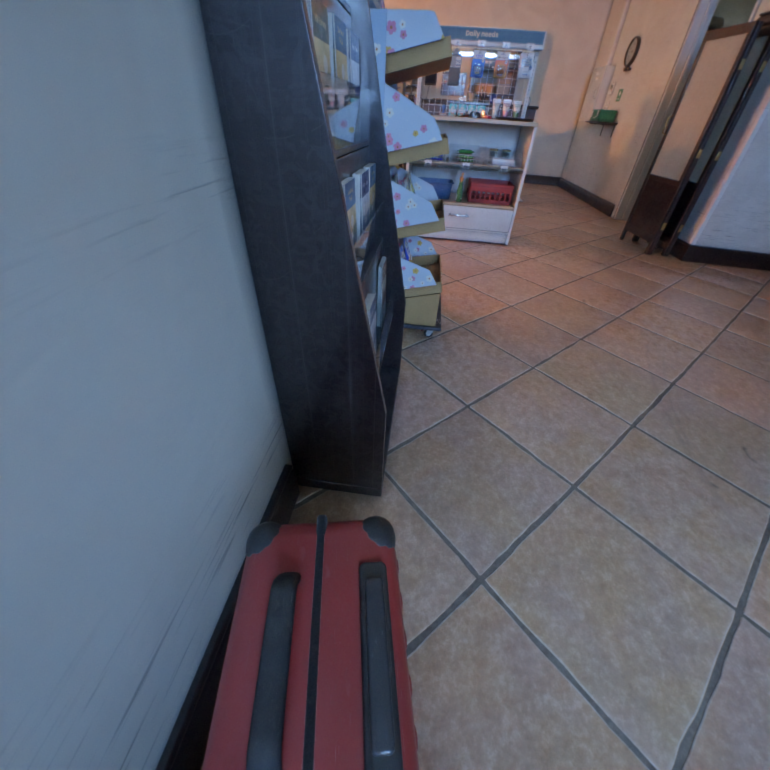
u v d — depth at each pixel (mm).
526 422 1260
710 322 1998
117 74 302
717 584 826
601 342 1744
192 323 459
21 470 262
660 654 709
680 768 572
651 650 715
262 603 376
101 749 362
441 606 774
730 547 904
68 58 257
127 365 359
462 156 2681
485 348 1646
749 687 662
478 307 1993
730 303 2247
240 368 606
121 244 333
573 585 819
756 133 2339
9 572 259
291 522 918
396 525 925
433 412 1281
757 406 1391
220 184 483
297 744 289
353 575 405
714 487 1060
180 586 491
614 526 945
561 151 5752
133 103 324
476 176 3080
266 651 320
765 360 1688
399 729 297
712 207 2668
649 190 2994
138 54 320
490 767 572
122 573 378
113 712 378
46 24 237
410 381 1421
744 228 2727
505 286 2261
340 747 289
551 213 4159
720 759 579
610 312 2030
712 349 1747
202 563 545
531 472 1083
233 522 640
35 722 285
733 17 4452
